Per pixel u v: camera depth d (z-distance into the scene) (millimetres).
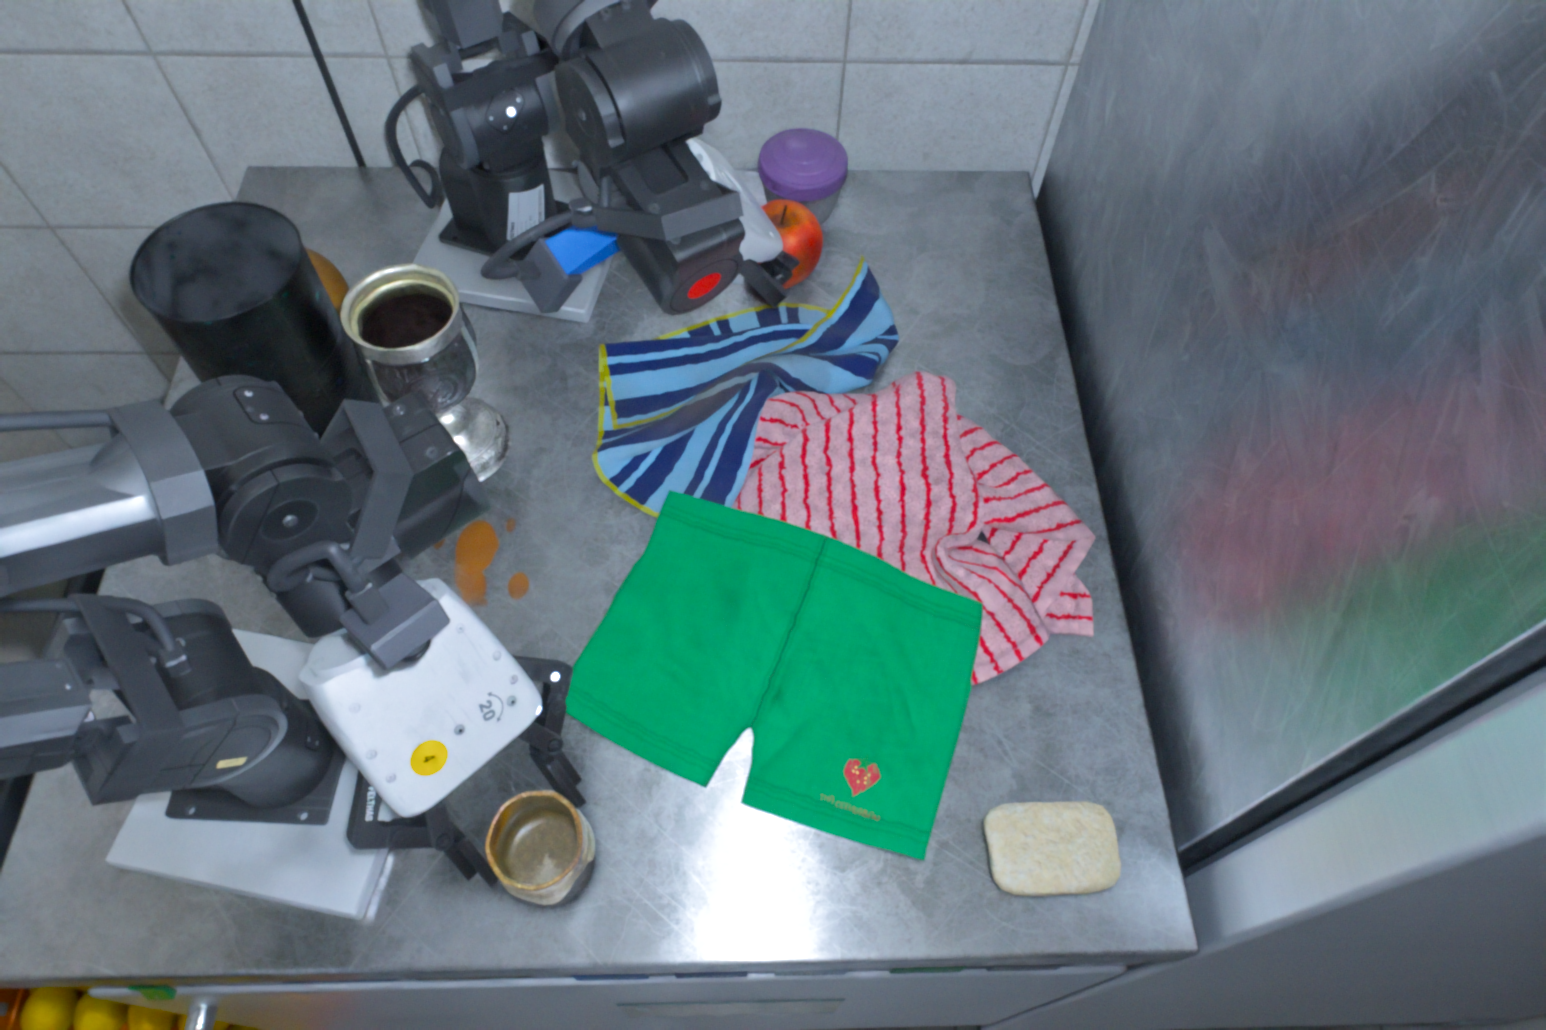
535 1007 847
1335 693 507
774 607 717
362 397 738
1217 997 919
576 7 525
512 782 668
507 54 798
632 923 626
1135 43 756
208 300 697
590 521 771
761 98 933
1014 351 868
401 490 501
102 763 488
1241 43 598
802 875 644
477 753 576
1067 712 704
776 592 721
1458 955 695
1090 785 679
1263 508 576
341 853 627
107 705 687
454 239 892
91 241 1062
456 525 546
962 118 957
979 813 667
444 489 528
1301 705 538
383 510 499
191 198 1017
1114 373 802
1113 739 695
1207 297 643
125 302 1141
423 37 873
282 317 631
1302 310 535
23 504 392
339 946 615
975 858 652
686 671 703
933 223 944
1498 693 427
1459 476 419
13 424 412
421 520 527
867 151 987
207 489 425
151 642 524
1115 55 796
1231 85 610
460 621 562
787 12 861
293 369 662
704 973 681
